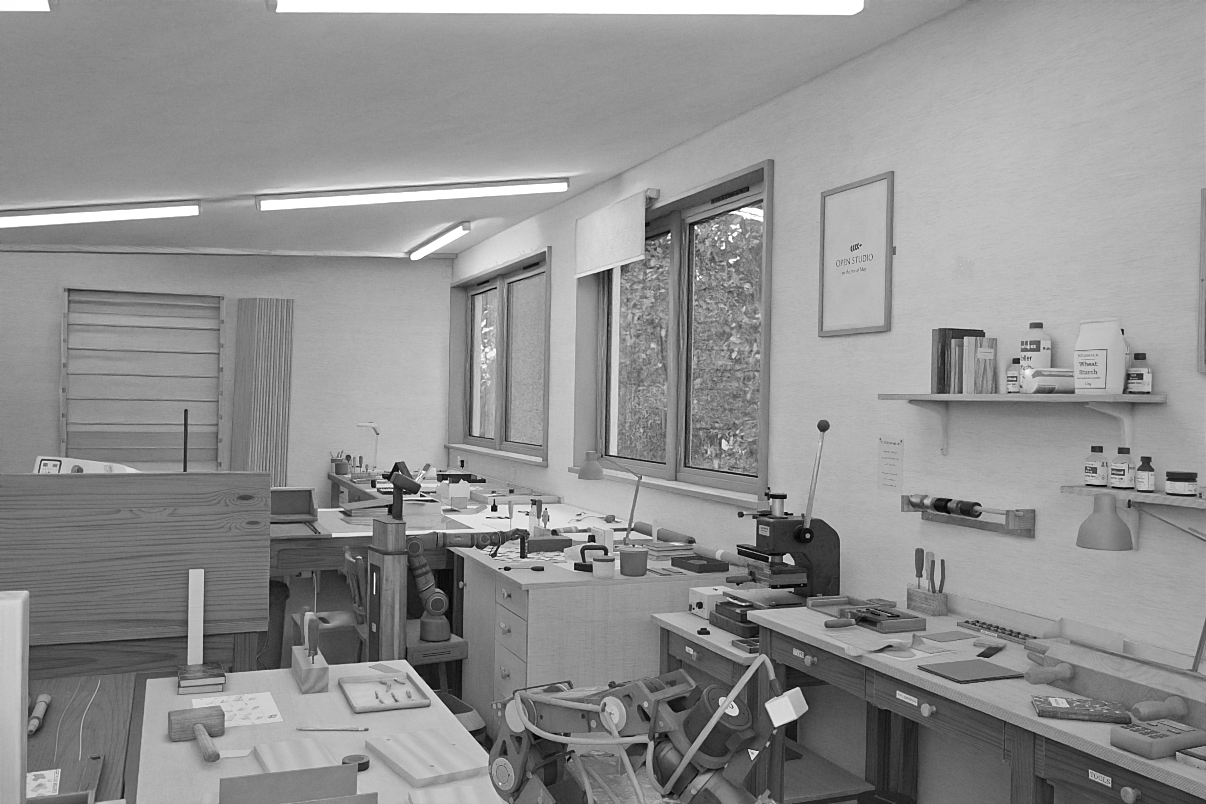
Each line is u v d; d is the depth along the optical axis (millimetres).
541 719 1194
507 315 8977
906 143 3878
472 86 3892
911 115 3854
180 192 5258
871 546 4037
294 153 4673
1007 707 2446
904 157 3888
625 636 4344
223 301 9269
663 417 5929
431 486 8390
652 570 4516
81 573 3032
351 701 2743
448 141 4820
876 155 4043
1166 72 2864
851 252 4168
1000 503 3413
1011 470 3370
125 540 3075
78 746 2413
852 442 4159
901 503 3712
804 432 4475
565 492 7173
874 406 4032
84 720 2605
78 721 2596
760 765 3497
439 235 8352
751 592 4112
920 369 3787
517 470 8174
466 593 5057
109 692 2852
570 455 7094
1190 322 2785
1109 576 3013
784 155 4655
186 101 3623
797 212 4551
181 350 9255
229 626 3188
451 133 4657
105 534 3055
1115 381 2833
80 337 8950
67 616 3020
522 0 2833
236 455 9339
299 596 8244
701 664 3902
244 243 7451
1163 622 2847
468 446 9684
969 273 3561
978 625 3306
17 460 8783
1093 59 3092
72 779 2207
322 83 3606
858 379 4129
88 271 8967
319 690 2884
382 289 9917
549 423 7498
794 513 4538
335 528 5617
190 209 5495
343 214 6655
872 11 3550
